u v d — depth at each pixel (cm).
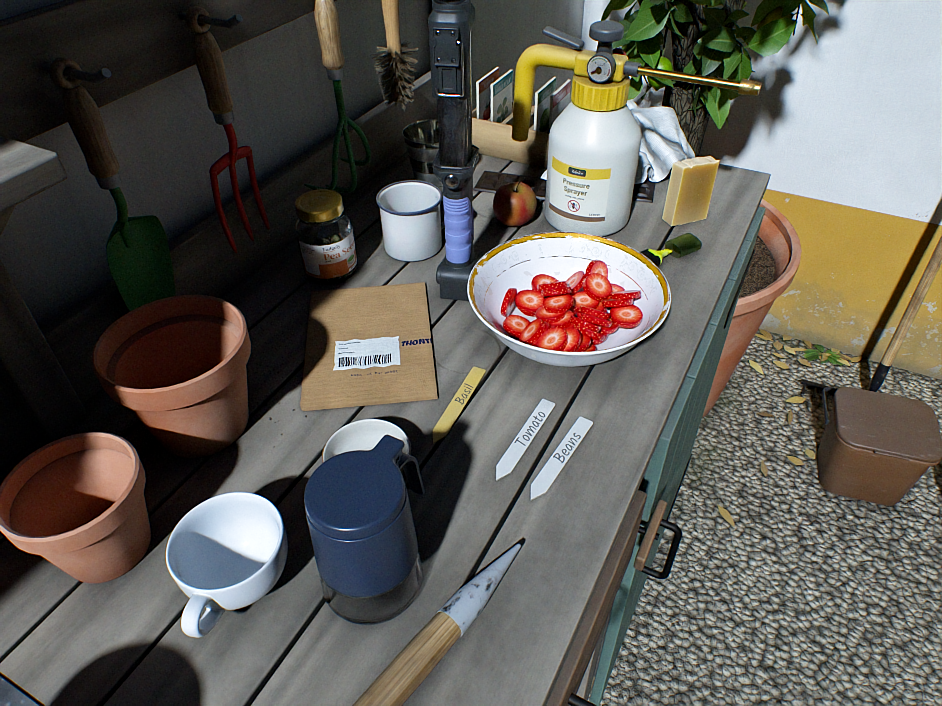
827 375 198.0
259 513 59.4
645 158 107.3
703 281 90.1
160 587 59.2
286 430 72.3
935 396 191.0
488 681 52.8
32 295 69.9
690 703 132.5
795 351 205.9
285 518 64.2
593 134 88.8
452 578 59.3
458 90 70.4
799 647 140.1
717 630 143.1
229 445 70.7
